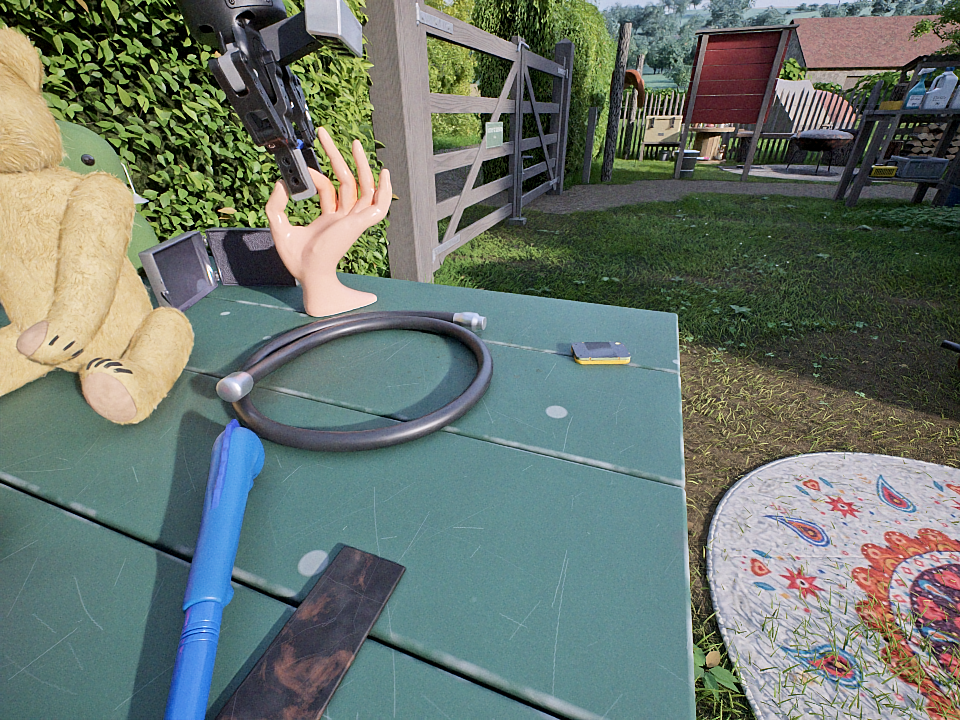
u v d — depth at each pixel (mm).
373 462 245
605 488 227
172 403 298
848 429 1151
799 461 1036
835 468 1014
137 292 326
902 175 3610
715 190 4706
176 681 134
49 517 213
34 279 274
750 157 5186
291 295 475
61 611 173
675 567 187
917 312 1803
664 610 171
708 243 2801
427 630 165
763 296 1968
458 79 13006
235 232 474
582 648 159
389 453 252
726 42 4814
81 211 262
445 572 186
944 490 953
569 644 160
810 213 3599
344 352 360
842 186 4027
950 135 3623
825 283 2130
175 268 444
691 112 5175
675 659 155
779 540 846
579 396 301
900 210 3393
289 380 322
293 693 145
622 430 268
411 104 1627
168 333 318
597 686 148
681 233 3020
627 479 232
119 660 157
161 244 420
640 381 317
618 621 167
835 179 5357
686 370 1422
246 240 478
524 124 4432
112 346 309
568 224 3317
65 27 939
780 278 2200
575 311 430
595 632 164
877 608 729
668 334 384
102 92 1007
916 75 5941
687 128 5264
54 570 188
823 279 2181
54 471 241
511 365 339
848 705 610
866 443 1102
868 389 1316
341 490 227
